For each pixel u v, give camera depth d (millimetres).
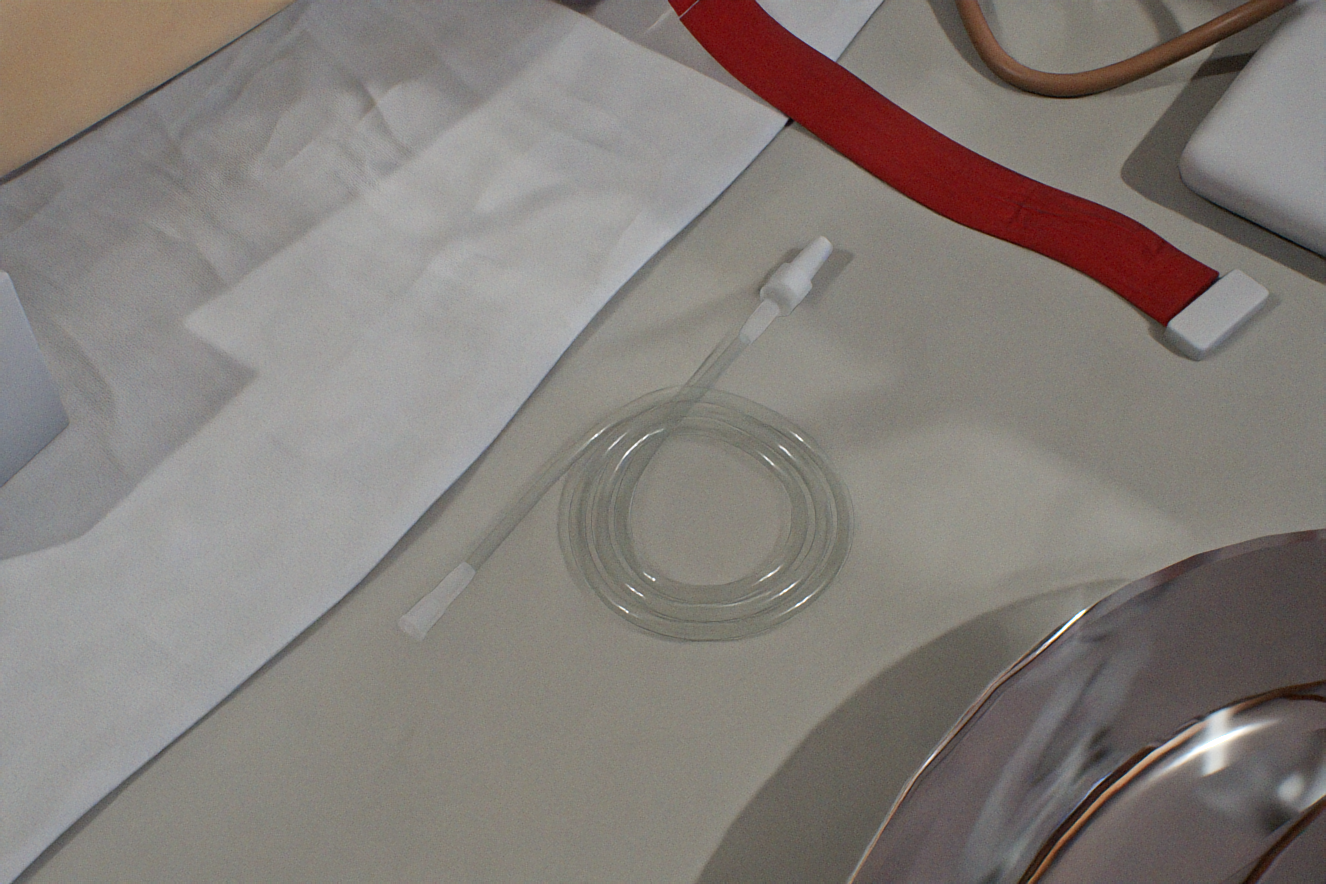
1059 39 580
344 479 483
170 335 510
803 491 487
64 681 452
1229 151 526
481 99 559
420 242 529
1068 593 472
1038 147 555
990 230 535
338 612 466
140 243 527
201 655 456
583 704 453
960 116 561
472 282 521
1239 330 518
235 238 528
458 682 456
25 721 446
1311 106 535
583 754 446
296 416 495
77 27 464
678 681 457
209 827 435
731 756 446
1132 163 552
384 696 454
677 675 458
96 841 432
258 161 544
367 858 431
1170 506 486
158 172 542
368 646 461
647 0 581
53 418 485
